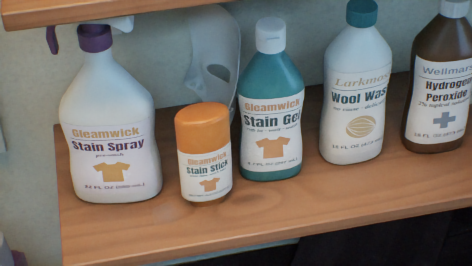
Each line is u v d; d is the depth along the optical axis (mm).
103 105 850
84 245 892
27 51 974
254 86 872
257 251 1209
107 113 853
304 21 1031
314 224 910
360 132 946
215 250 902
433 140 972
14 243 1167
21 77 995
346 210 923
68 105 856
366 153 970
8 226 1144
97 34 806
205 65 992
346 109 922
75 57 993
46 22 680
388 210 922
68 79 1011
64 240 898
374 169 971
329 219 913
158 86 1047
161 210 928
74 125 862
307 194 943
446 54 895
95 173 905
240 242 903
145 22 983
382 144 1003
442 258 1188
